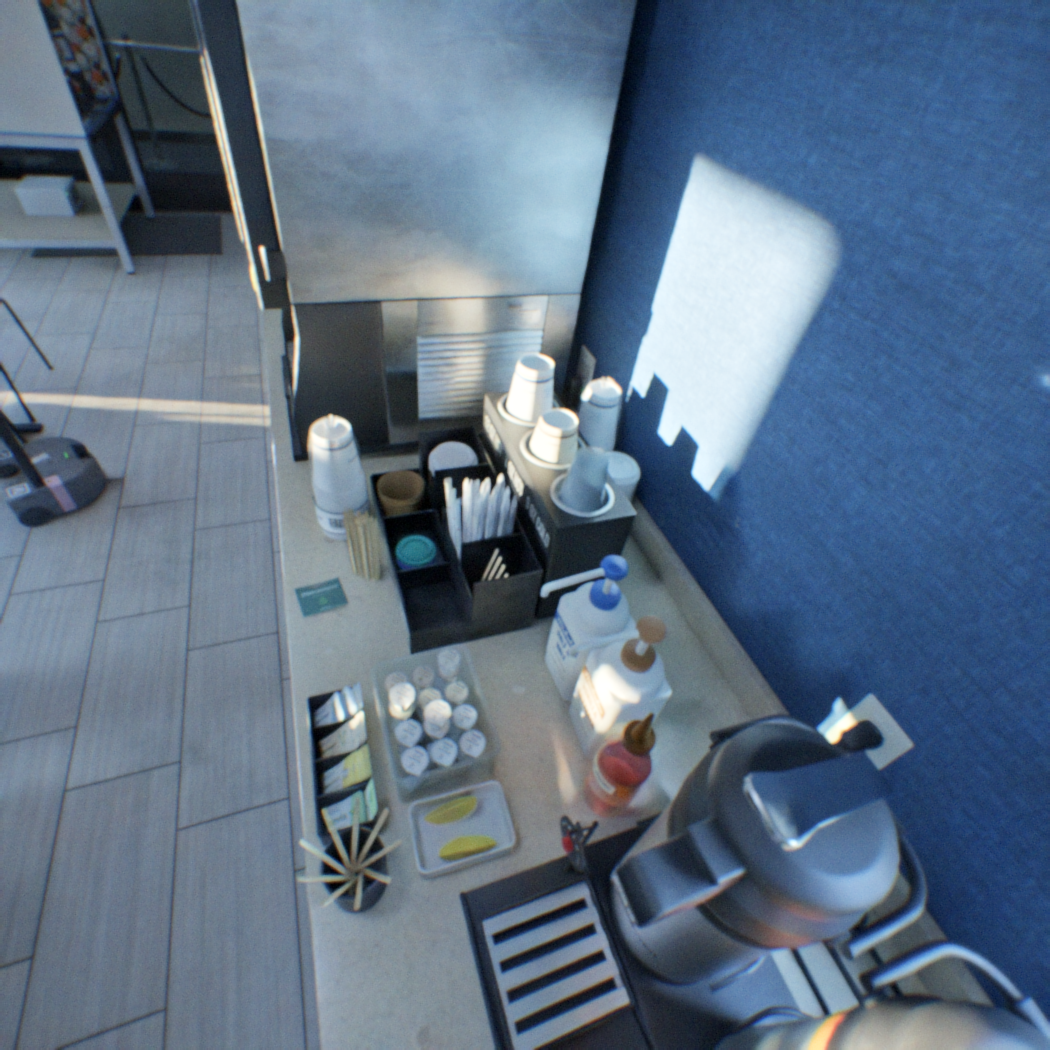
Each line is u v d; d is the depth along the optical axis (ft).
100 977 4.278
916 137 1.803
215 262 13.337
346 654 2.954
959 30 1.647
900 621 2.129
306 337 3.271
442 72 2.616
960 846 2.050
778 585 2.699
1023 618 1.738
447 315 3.461
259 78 2.423
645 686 2.299
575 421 3.037
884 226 1.945
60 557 6.936
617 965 2.053
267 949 4.505
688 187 2.839
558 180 3.120
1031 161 1.539
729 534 2.975
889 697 2.227
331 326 3.274
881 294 1.993
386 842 2.357
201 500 7.874
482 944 2.079
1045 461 1.620
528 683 2.953
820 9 2.035
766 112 2.325
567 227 3.322
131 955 4.387
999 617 1.802
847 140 2.019
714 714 2.947
